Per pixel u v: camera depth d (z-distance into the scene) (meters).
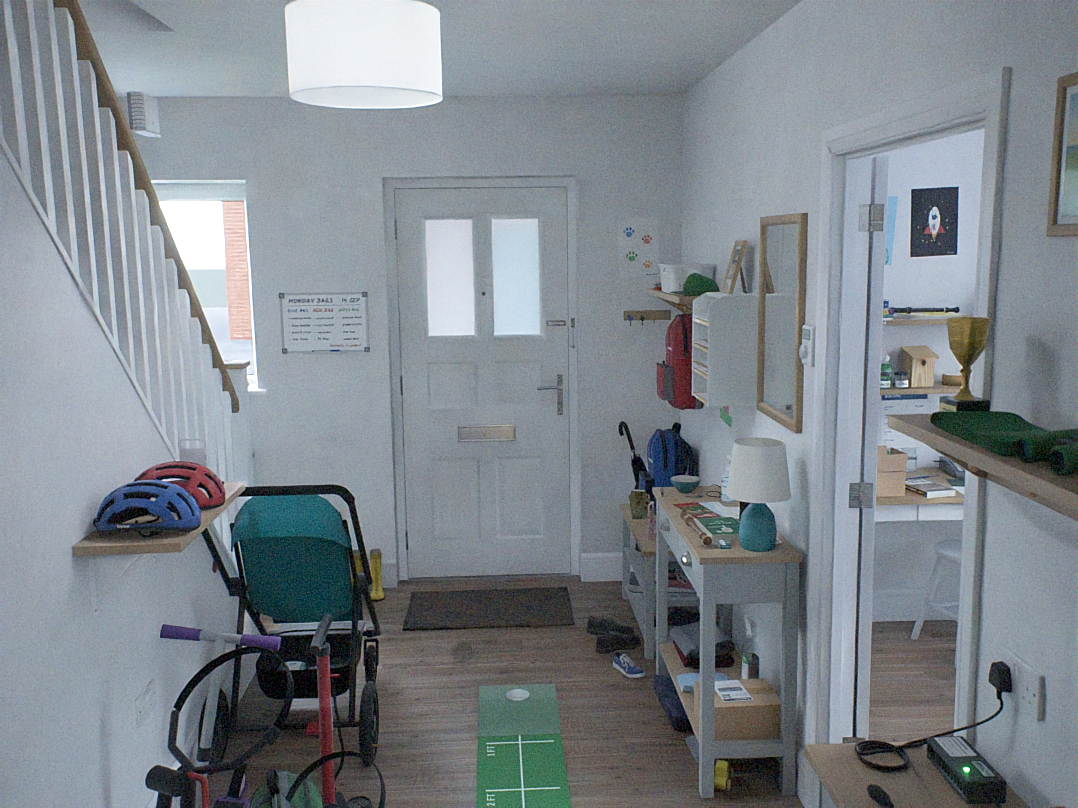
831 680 2.980
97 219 2.706
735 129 3.862
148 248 3.052
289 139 4.818
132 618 2.831
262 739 2.076
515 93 4.762
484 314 5.091
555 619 4.670
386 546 5.145
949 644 4.366
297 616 3.582
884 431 4.508
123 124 2.840
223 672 3.744
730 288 3.608
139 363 2.991
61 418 2.395
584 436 5.109
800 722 3.194
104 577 2.636
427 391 5.136
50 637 2.320
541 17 3.188
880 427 4.506
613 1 2.994
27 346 2.232
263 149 4.819
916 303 4.428
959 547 4.273
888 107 2.357
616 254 4.977
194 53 3.722
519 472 5.226
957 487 4.156
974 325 1.789
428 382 5.132
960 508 4.040
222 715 3.481
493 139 4.864
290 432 5.032
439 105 4.828
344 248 4.908
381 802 2.469
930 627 4.556
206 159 4.814
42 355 2.304
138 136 4.783
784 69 3.216
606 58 3.903
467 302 5.086
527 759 3.420
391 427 5.058
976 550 1.978
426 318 5.077
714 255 4.261
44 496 2.299
